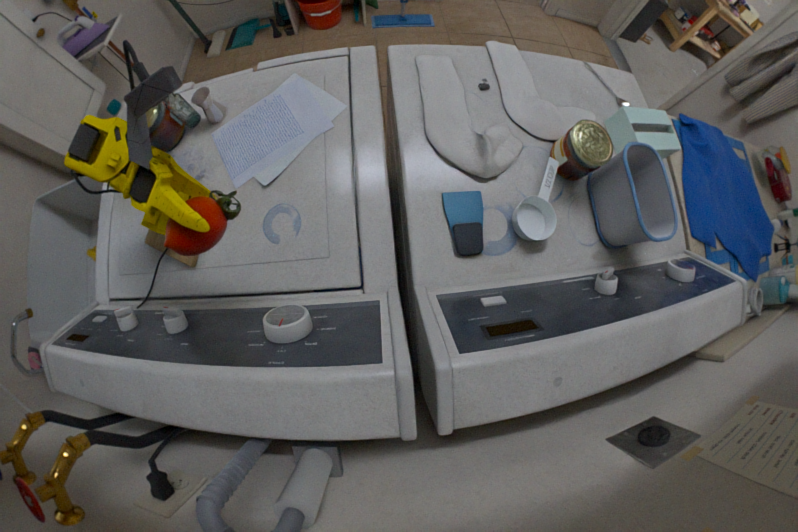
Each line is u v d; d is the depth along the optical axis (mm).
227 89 530
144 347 337
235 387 300
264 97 522
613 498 204
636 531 139
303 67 536
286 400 301
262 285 481
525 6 1662
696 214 511
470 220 493
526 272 491
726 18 937
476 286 477
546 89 541
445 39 1587
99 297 472
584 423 406
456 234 484
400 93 532
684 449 218
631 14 1309
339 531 243
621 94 549
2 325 397
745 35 952
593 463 287
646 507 163
